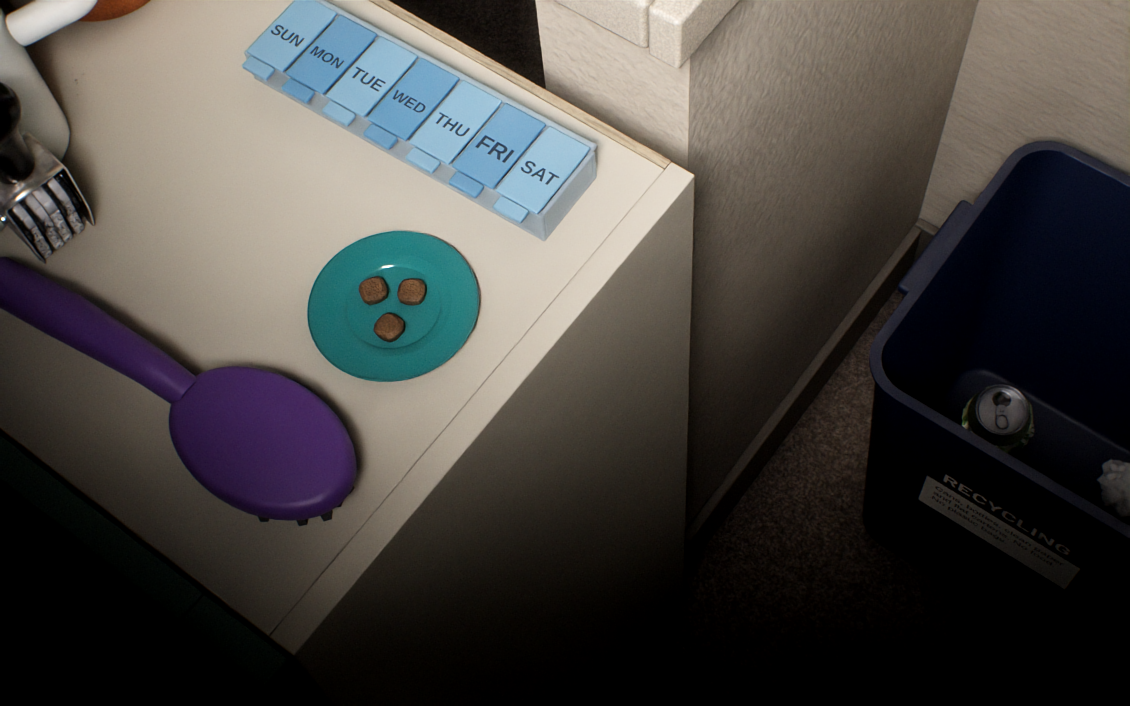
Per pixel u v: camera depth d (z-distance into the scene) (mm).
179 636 990
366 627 760
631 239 794
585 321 789
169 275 801
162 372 729
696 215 985
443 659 901
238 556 723
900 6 1127
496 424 760
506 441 786
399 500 732
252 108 850
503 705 1087
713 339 1192
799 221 1219
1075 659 1492
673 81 854
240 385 730
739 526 1580
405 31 870
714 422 1352
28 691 1543
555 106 838
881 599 1533
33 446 758
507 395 755
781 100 1005
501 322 775
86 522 739
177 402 729
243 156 835
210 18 883
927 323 1351
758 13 878
